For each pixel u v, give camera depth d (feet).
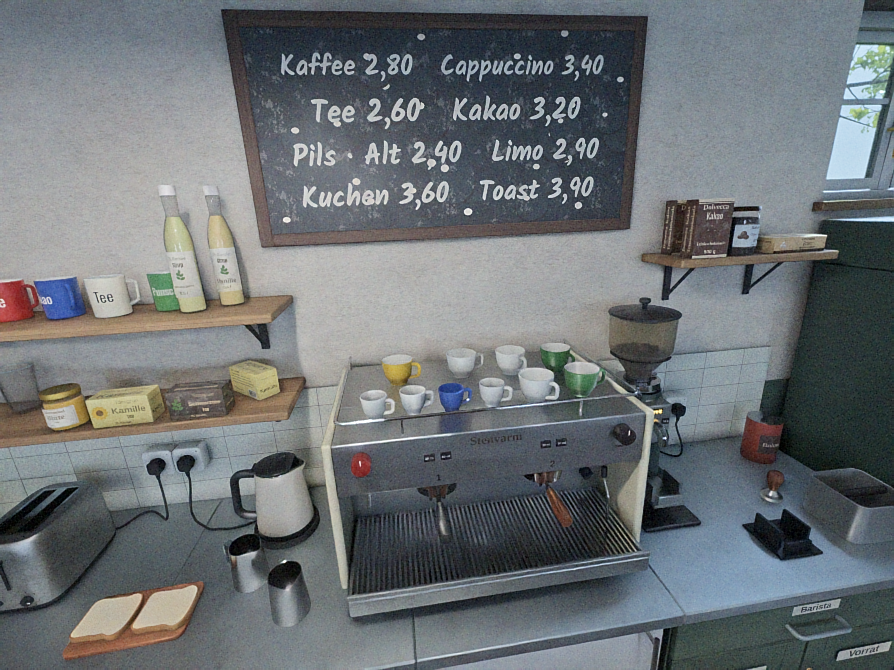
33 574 3.223
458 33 3.565
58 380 3.985
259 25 3.345
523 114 3.824
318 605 3.243
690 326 4.787
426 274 4.187
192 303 3.392
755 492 4.282
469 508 3.764
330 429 3.017
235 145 3.628
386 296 4.195
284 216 3.789
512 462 3.054
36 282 3.296
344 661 2.829
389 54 3.539
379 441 2.858
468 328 4.416
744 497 4.217
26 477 4.172
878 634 3.577
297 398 3.916
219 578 3.525
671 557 3.544
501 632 2.978
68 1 3.195
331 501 2.923
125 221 3.678
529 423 3.006
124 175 3.577
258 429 4.370
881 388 4.113
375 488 2.955
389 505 3.705
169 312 3.477
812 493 3.913
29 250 3.639
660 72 3.946
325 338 4.231
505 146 3.882
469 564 3.168
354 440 2.878
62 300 3.374
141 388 3.513
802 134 4.316
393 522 3.647
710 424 5.186
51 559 3.307
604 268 4.436
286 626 3.071
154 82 3.418
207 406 3.470
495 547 3.327
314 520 4.074
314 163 3.699
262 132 3.573
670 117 4.079
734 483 4.430
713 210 3.762
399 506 3.723
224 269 3.519
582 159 4.014
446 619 3.089
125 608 3.192
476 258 4.212
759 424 4.642
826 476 3.988
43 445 4.104
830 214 4.626
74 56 3.297
